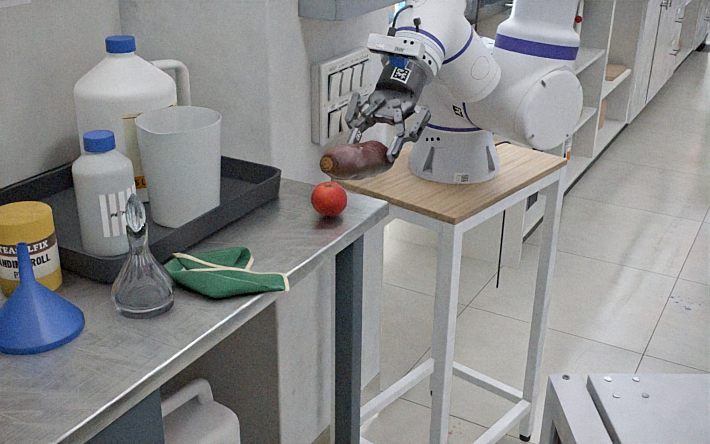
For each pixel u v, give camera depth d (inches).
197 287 45.64
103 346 41.03
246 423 78.37
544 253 78.04
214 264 47.70
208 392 63.50
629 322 109.69
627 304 114.09
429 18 53.48
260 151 65.46
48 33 60.61
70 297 45.52
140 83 54.69
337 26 69.36
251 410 77.32
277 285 46.86
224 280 45.76
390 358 101.50
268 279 47.30
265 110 63.73
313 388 80.18
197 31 64.34
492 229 123.35
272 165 65.43
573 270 123.32
